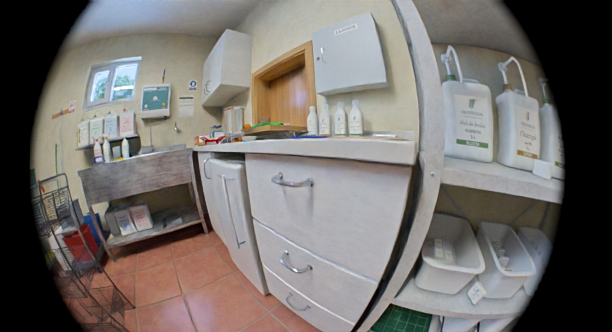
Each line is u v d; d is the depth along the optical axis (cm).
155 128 119.3
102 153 69.1
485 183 11.7
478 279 14.4
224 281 78.4
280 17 82.2
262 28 98.8
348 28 48.7
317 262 34.7
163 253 89.8
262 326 49.5
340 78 60.0
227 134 65.2
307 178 32.1
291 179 35.6
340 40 53.8
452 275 17.9
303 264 38.9
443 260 30.2
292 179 35.4
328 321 36.5
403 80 46.8
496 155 22.8
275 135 107.3
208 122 169.0
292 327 49.9
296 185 29.6
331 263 32.0
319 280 35.5
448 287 18.1
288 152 31.1
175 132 139.2
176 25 85.3
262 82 120.4
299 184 29.7
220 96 134.3
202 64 142.9
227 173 58.6
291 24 77.6
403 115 51.3
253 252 59.7
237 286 76.0
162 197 134.0
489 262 12.7
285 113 120.5
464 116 24.1
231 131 64.3
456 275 17.0
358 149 20.9
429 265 23.3
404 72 45.3
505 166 14.9
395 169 19.6
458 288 15.6
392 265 62.3
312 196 32.0
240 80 114.0
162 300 46.3
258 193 47.8
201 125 162.7
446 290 18.4
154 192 125.9
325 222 30.7
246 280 82.3
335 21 57.4
